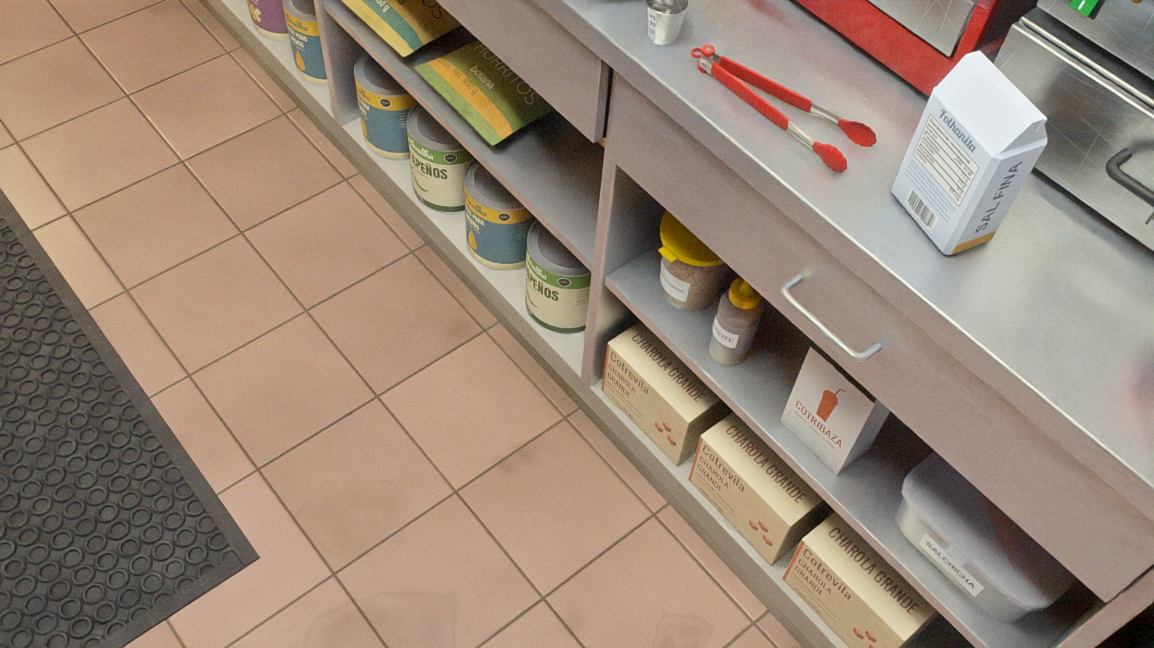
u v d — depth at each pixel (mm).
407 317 2157
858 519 1485
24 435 1958
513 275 2104
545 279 1915
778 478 1708
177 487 1915
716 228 1345
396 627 1795
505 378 2086
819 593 1695
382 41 1995
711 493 1820
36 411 1991
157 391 2030
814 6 1322
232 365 2071
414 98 2144
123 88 2483
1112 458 1006
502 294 2077
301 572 1841
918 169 1118
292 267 2214
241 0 2528
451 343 2126
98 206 2280
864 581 1616
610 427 1983
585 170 1835
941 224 1113
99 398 2013
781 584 1766
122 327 2109
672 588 1858
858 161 1205
